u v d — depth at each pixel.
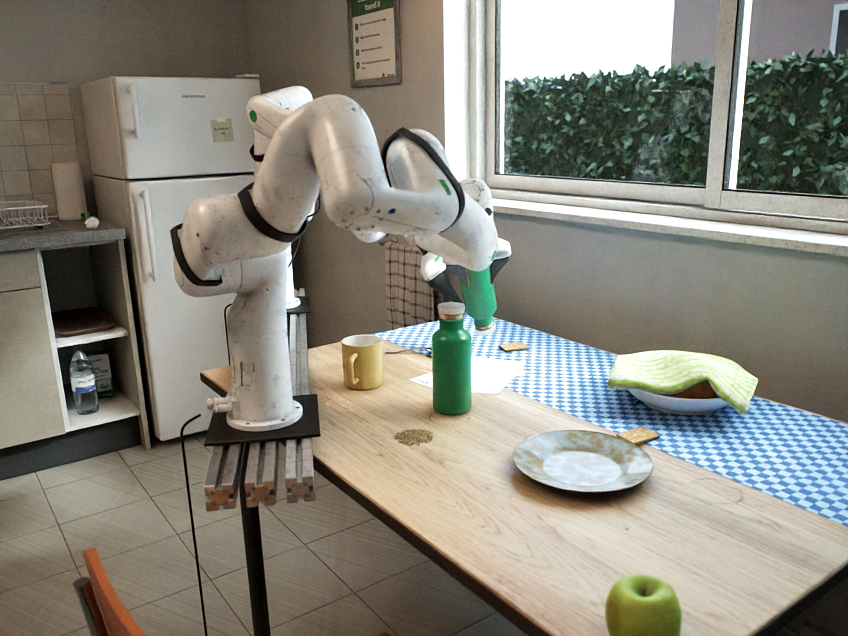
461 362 1.295
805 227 1.531
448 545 0.914
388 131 2.568
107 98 2.669
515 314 2.186
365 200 0.870
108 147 2.782
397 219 0.919
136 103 2.538
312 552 2.210
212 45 3.317
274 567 2.135
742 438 1.198
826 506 0.982
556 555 0.888
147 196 2.626
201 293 1.078
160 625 1.891
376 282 2.815
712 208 1.718
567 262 1.975
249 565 1.691
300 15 2.940
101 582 0.725
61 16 2.940
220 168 2.822
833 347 1.428
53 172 2.911
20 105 2.914
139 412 2.904
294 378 1.414
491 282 1.512
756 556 0.875
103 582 0.725
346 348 1.440
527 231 2.081
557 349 1.690
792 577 0.833
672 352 1.423
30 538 2.311
